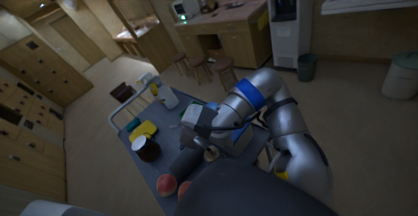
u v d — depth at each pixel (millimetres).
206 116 286
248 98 291
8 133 2095
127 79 4276
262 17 1811
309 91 1714
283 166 276
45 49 4087
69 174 2412
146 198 1617
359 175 1089
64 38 6539
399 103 1291
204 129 273
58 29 6381
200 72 2948
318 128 1412
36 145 2402
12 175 1707
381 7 981
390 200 956
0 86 2956
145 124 943
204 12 2508
